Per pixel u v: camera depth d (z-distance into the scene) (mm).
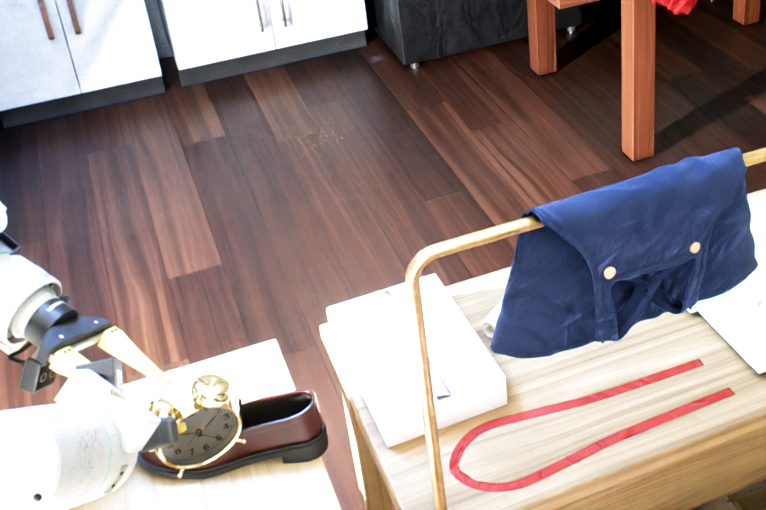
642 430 1462
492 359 1532
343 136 3821
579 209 1181
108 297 3068
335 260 3161
